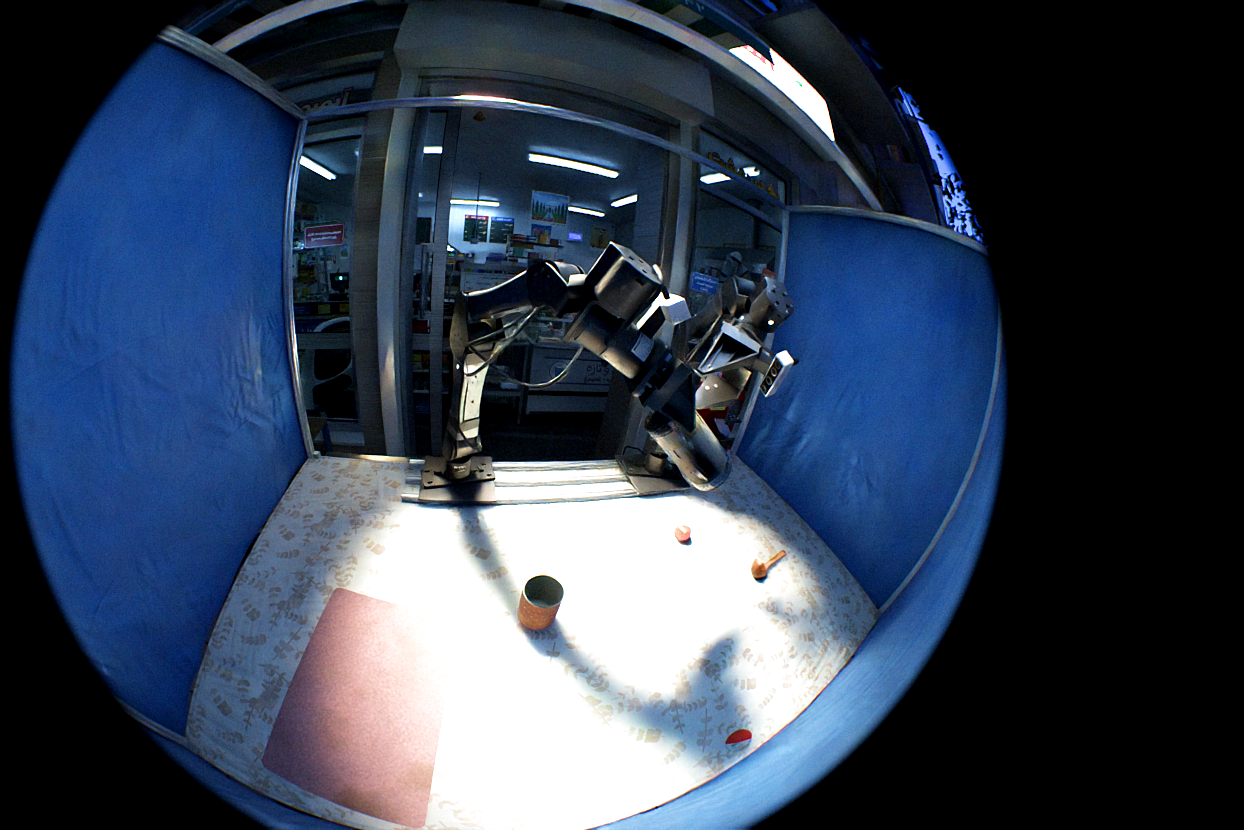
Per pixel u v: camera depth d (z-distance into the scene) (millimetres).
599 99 904
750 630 371
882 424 397
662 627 429
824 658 215
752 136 966
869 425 444
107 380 152
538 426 2880
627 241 6581
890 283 331
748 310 445
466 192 5477
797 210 613
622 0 149
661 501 787
